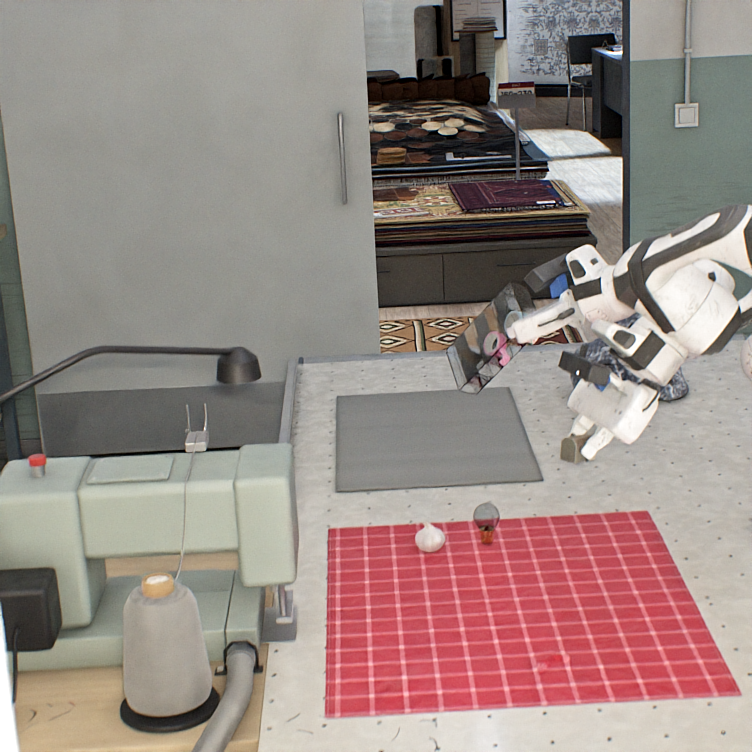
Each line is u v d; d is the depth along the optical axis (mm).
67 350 5352
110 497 2139
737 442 2971
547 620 2252
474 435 3075
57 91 5083
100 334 5337
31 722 2035
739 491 2718
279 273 5287
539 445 3012
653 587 2344
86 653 2171
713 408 3183
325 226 5241
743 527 2558
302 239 5253
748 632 2184
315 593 2388
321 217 5231
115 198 5195
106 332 5335
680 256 1867
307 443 3096
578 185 10611
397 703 2031
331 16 5031
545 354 3647
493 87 12145
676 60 5155
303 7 5020
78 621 2184
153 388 5400
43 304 5300
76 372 5377
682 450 2942
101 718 2036
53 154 5145
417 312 7316
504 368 3549
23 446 5504
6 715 752
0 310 5231
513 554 2494
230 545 2165
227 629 2169
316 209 5223
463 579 2408
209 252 5259
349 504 2753
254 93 5100
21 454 5426
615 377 2105
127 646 1993
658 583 2357
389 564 2480
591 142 12642
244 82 5088
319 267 5284
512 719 1978
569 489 2770
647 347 2025
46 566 2157
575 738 1924
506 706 2010
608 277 2300
